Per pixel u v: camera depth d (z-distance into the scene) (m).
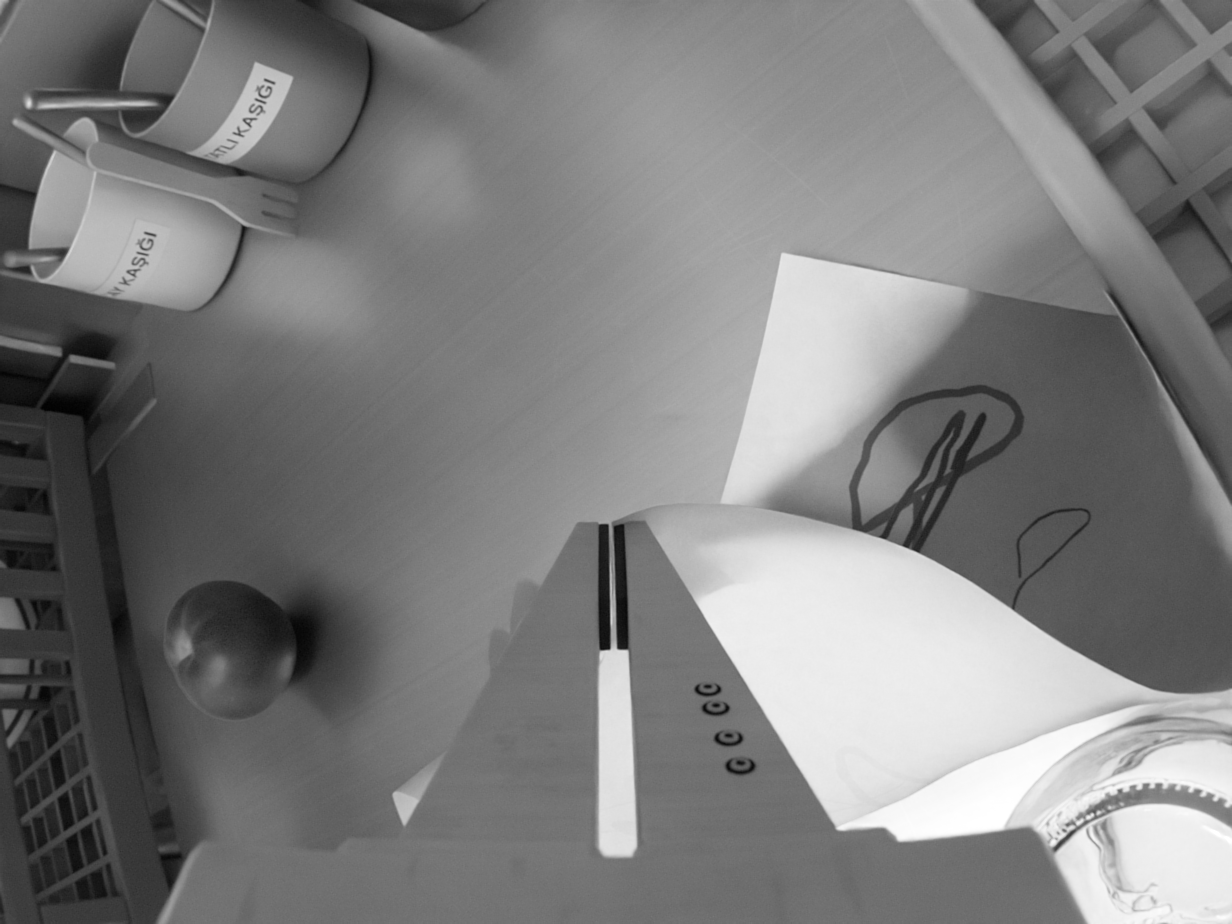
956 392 0.292
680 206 0.364
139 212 0.498
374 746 0.430
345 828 0.437
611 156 0.388
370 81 0.495
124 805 0.541
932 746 0.237
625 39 0.391
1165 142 0.248
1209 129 0.252
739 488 0.333
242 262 0.547
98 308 0.615
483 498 0.406
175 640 0.439
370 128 0.488
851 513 0.309
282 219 0.527
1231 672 0.173
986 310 0.289
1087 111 0.275
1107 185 0.176
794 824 0.110
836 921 0.074
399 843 0.102
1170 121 0.259
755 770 0.121
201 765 0.526
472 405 0.417
